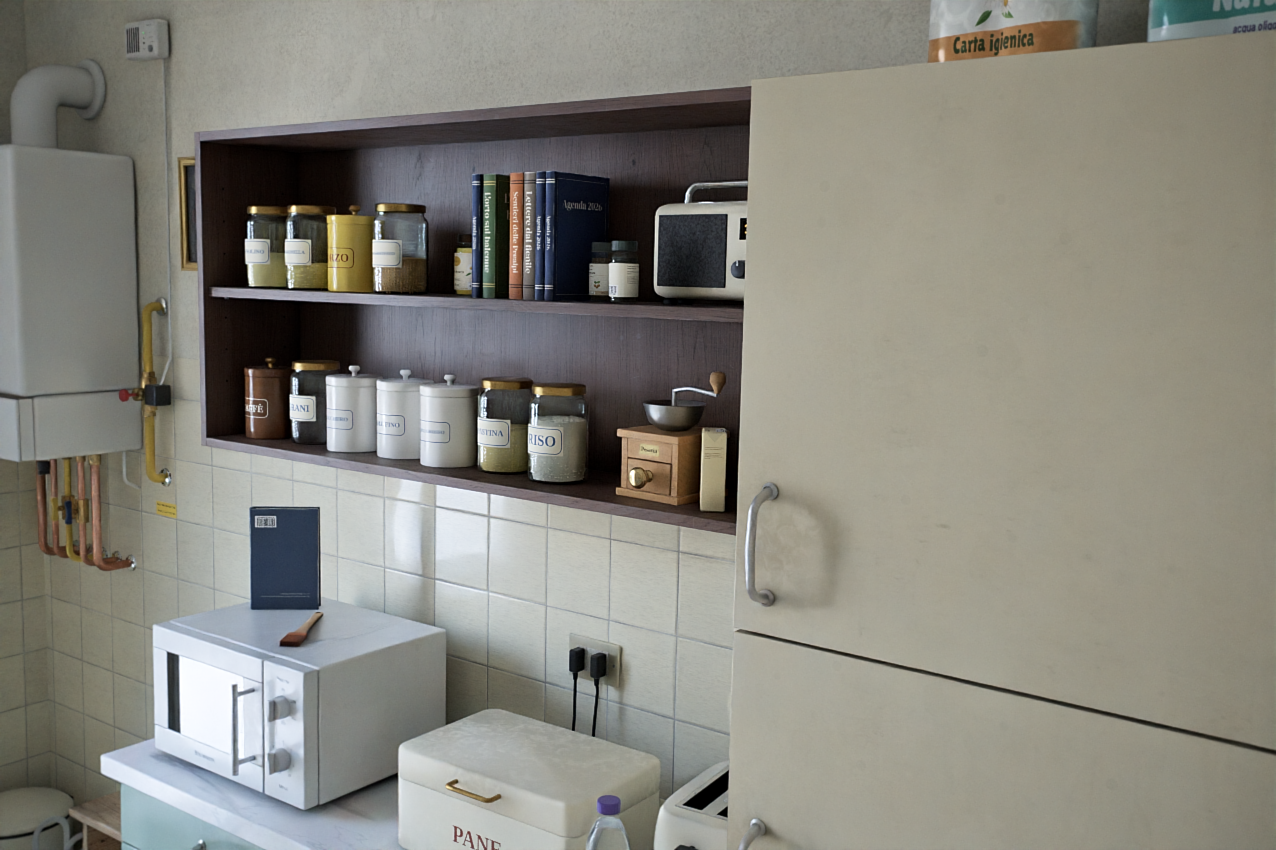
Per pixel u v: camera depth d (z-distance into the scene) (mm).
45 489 3209
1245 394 1121
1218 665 1154
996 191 1241
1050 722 1254
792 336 1395
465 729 2077
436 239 2358
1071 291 1205
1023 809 1279
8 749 3379
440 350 2376
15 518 3334
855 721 1388
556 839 1807
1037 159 1214
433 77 2373
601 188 2035
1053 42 1489
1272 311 1102
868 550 1360
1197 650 1164
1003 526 1265
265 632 2301
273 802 2173
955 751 1318
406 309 2424
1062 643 1239
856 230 1337
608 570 2207
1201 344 1139
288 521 2434
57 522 3176
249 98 2714
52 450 2883
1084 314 1199
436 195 2348
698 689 2109
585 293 2026
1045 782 1262
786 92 1374
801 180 1372
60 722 3426
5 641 3343
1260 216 1102
